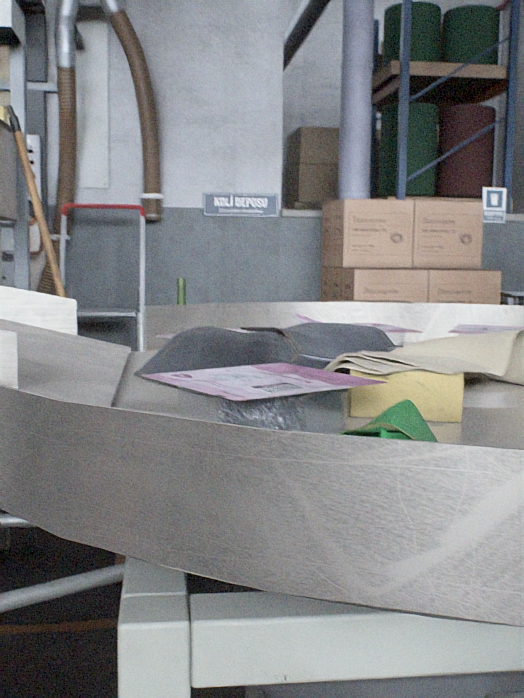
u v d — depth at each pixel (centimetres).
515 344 74.3
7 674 179.6
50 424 40.6
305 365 69.9
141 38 463.9
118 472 38.3
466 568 32.0
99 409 38.5
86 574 55.1
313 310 124.7
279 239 487.7
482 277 409.2
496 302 411.7
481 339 72.7
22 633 199.0
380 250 429.9
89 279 477.2
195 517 36.2
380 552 33.0
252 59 472.7
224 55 470.6
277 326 123.3
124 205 441.7
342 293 427.8
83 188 470.3
